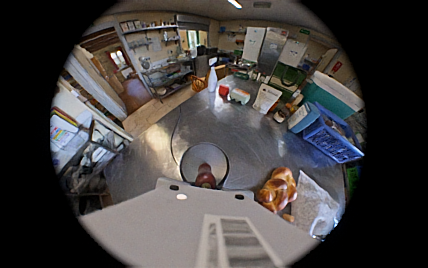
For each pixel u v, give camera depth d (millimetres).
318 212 129
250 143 390
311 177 253
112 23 548
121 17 580
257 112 521
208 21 1738
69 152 323
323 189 205
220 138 412
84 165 522
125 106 2143
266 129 436
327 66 1122
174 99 2163
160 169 324
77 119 498
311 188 209
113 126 979
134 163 333
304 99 476
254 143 389
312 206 156
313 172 264
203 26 1832
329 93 300
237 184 287
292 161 316
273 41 1437
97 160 616
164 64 1664
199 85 1874
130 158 347
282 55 1554
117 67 3486
